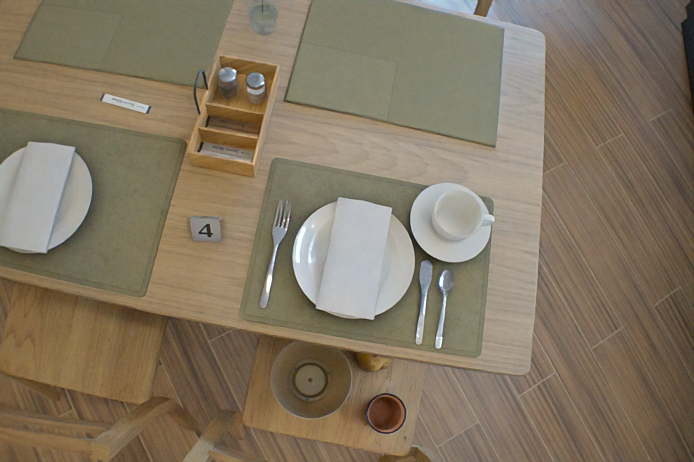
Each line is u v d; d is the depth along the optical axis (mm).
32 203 897
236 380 1594
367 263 937
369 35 1108
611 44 2150
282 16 1104
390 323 938
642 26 2211
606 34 2163
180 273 925
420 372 1209
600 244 1865
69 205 925
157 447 1507
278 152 1011
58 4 1053
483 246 979
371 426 1065
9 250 894
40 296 1156
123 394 1119
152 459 1495
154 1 1078
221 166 966
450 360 934
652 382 1737
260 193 984
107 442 765
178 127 1004
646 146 2016
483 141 1065
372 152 1033
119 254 917
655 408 1710
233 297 923
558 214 1879
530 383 1691
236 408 1569
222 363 1603
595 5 2207
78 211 913
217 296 921
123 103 999
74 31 1037
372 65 1087
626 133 2021
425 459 1076
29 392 1501
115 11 1061
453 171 1042
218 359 1605
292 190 989
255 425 1135
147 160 974
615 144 1999
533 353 1721
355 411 1168
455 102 1084
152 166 971
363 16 1121
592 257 1846
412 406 1185
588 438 1657
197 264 933
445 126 1064
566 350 1737
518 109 1102
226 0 1097
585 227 1877
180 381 1572
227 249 947
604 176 1950
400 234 968
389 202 1004
